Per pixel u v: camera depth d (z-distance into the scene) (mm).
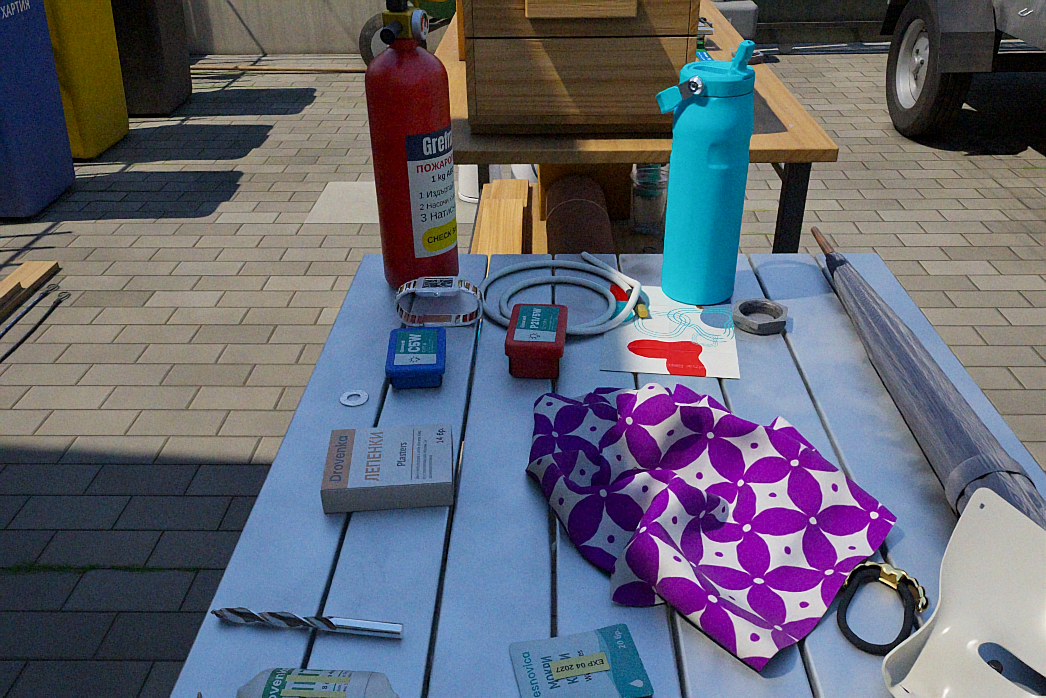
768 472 655
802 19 4907
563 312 844
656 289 964
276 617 565
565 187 2048
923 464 698
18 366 2214
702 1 2140
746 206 3055
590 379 812
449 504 663
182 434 1955
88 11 3430
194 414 2021
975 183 3204
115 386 2128
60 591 1559
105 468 1856
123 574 1592
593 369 827
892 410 762
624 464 675
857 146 3587
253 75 4770
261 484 1801
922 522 641
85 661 1428
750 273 996
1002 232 2827
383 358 850
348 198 3178
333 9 5062
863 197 3107
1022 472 613
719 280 917
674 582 557
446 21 4326
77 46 3368
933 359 763
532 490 678
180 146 3724
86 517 1725
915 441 724
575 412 737
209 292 2551
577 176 2098
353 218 3015
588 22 1150
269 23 5112
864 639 551
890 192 3144
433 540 632
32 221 3031
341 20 5091
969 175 3275
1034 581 522
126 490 1793
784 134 1234
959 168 3342
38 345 2303
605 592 587
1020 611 518
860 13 4883
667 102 852
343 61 5027
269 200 3174
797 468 646
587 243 1763
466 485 684
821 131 1242
